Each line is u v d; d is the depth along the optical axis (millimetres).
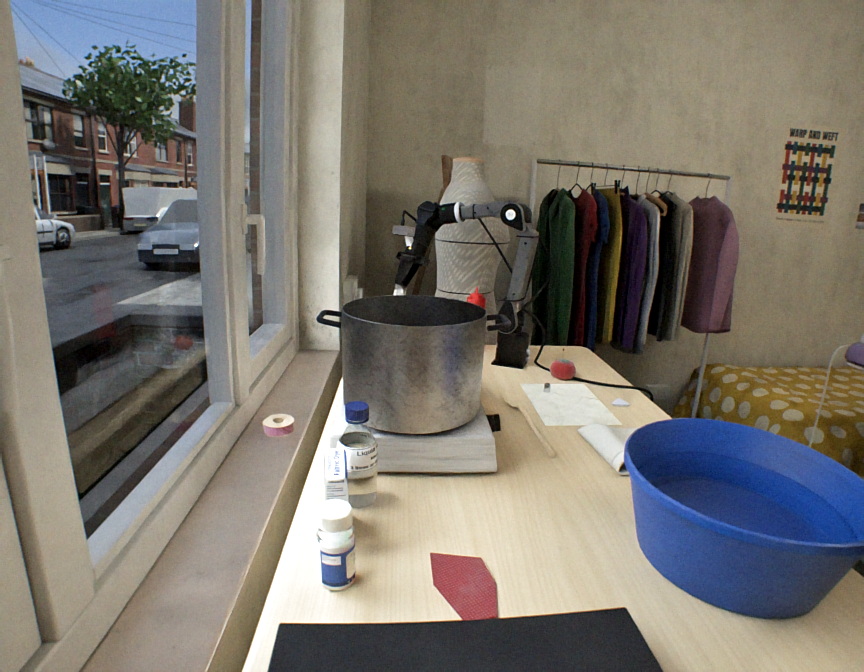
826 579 446
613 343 2381
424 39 2325
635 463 647
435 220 1364
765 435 653
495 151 2464
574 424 975
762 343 2767
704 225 2175
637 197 2202
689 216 2003
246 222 948
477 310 854
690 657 437
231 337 951
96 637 472
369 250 2552
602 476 779
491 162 2476
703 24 2346
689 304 2301
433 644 413
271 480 819
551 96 2410
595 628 430
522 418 1001
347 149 1612
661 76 2402
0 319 313
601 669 386
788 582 446
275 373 1262
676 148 2490
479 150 2460
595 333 2112
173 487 684
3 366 319
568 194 2076
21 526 389
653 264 2048
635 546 604
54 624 414
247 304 1051
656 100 2430
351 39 1563
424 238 1366
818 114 2471
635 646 409
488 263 1569
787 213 2590
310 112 1409
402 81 2368
